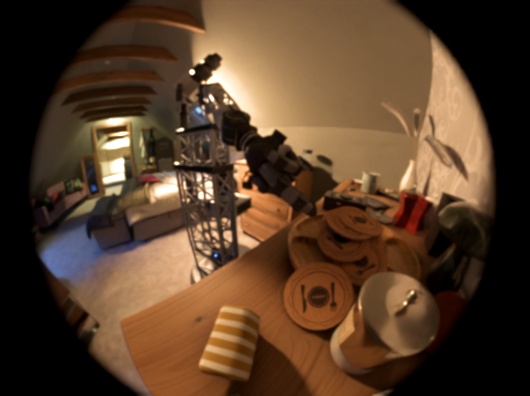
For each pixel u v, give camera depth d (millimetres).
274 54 812
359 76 677
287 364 102
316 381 77
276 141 288
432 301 60
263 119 1625
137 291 893
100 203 1423
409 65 399
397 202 560
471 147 155
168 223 1760
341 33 481
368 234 221
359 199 445
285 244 323
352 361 72
